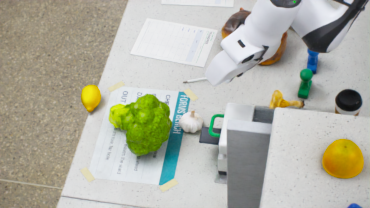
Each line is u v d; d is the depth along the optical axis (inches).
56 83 122.88
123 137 77.63
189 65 83.62
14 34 130.78
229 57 68.66
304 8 65.77
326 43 65.47
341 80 81.14
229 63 68.32
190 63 83.72
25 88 122.52
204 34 86.51
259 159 63.39
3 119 118.54
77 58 126.25
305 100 79.60
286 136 58.70
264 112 73.55
